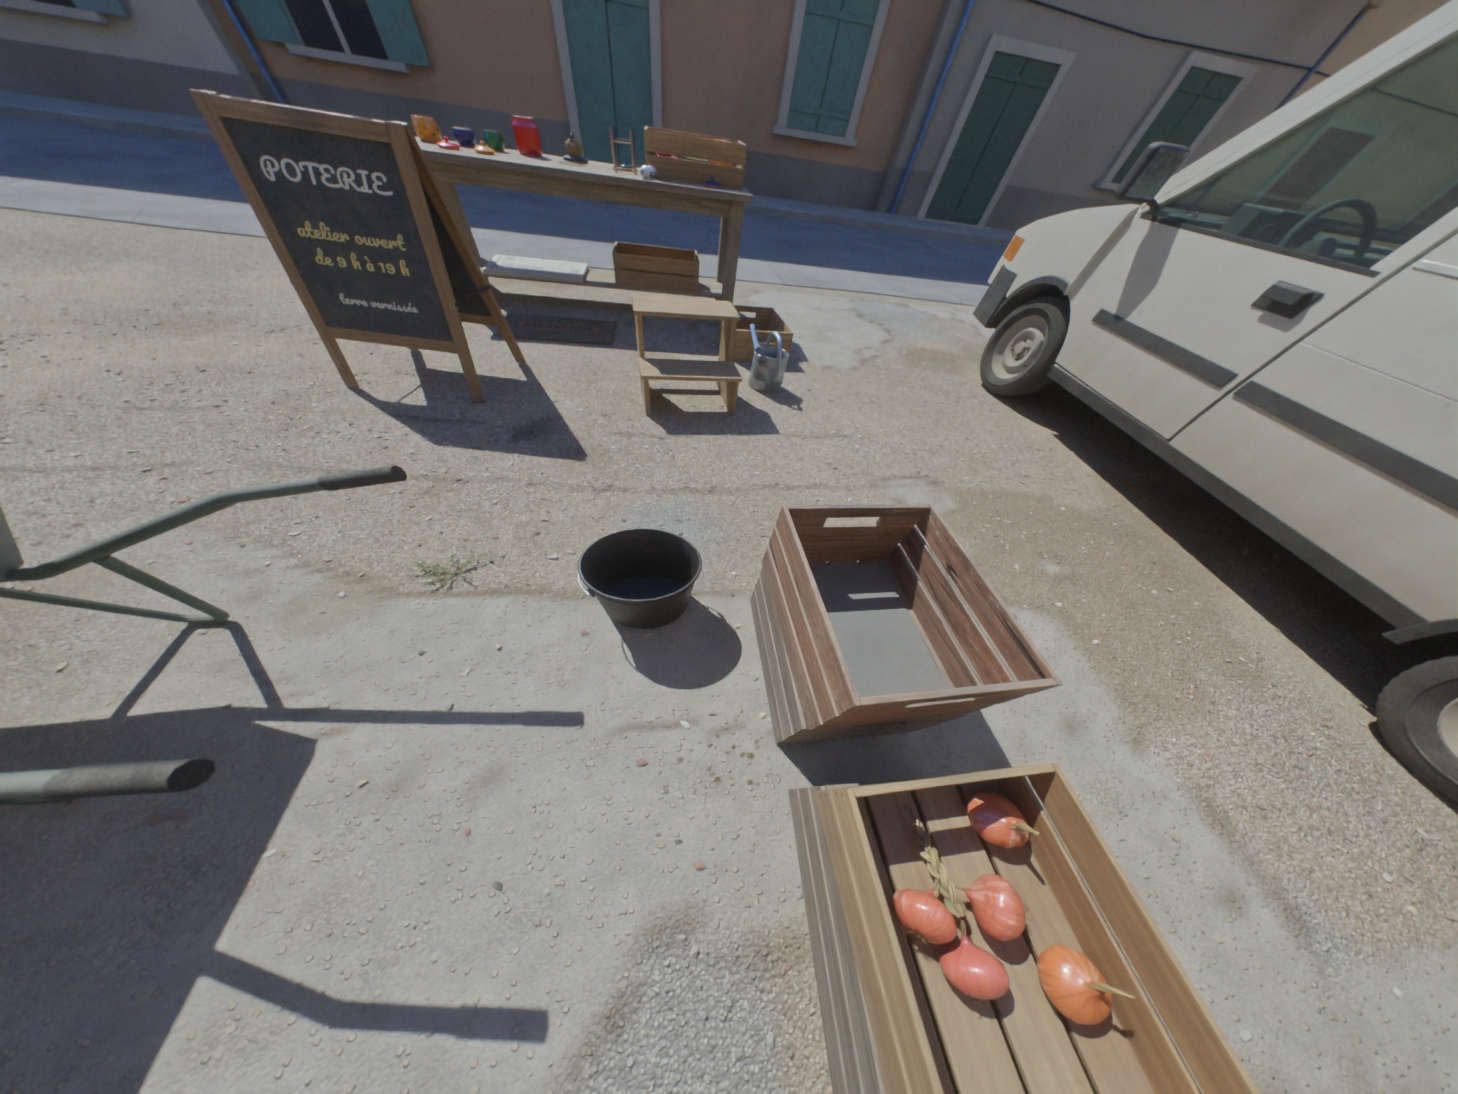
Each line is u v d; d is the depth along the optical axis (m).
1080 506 1.863
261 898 0.723
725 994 0.710
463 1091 0.611
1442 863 0.996
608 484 1.577
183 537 1.201
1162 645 1.361
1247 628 1.462
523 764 0.909
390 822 0.814
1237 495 1.467
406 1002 0.663
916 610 0.993
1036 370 2.263
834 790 0.627
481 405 1.850
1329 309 1.240
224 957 0.672
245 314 2.169
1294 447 1.317
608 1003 0.687
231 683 0.952
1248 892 0.906
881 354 2.855
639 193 2.226
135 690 0.919
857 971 0.572
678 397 2.110
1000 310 2.488
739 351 2.447
